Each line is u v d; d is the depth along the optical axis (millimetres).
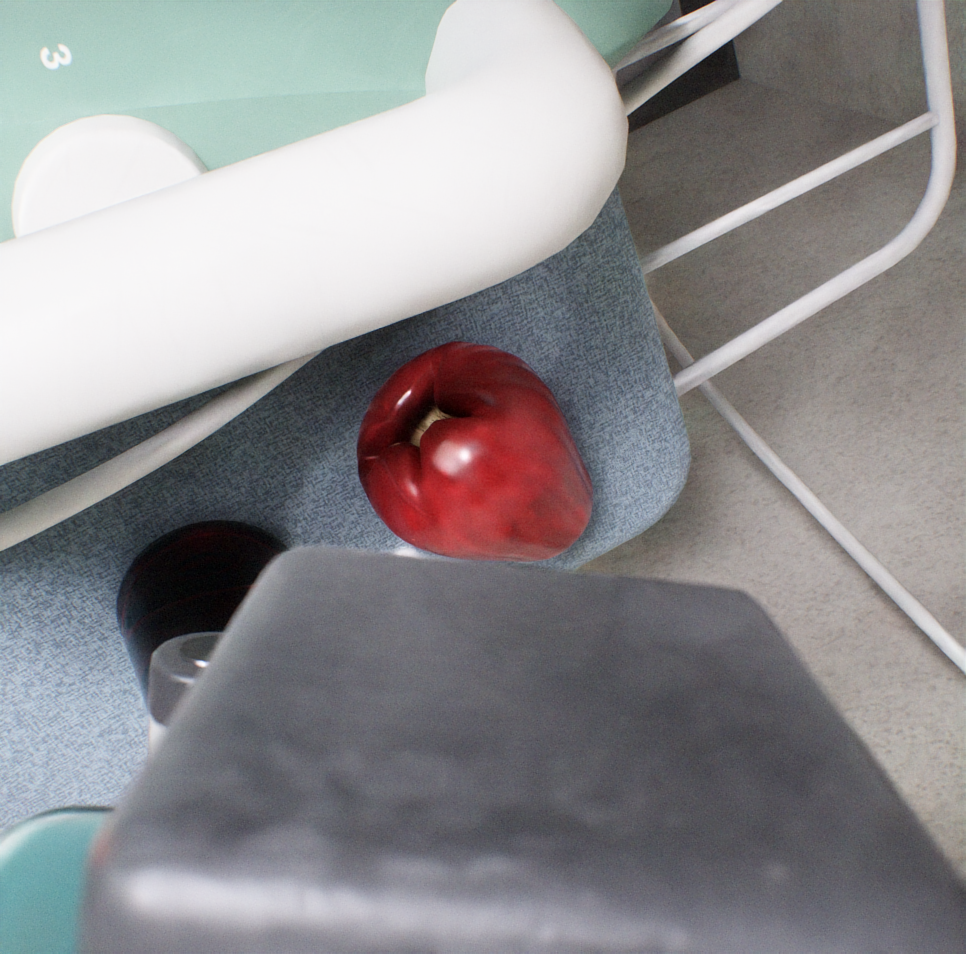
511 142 161
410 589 60
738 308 821
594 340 343
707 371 386
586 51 186
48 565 315
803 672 55
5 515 231
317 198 154
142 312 148
